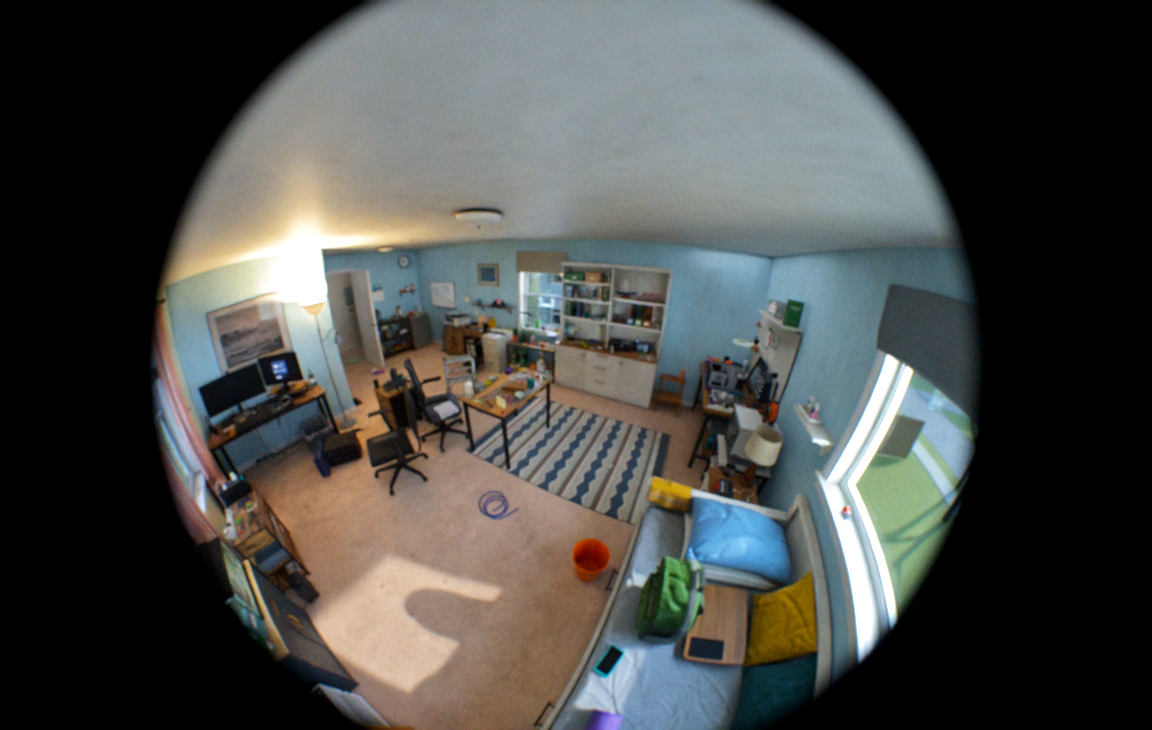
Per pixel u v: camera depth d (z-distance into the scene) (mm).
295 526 1471
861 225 627
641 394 3758
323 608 961
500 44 214
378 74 213
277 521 1237
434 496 2186
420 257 5633
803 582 729
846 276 1128
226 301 1450
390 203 1110
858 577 491
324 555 1353
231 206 395
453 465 2594
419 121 408
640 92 335
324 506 1783
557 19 169
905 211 324
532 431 3237
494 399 2521
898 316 625
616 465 2722
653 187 944
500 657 1030
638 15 149
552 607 1382
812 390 1466
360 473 2276
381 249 3816
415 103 334
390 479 2286
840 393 1110
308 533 1469
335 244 2420
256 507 978
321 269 2493
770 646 582
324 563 1291
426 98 326
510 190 1102
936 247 348
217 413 1356
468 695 759
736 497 1593
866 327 918
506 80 310
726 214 1186
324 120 275
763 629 682
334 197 790
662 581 798
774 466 1784
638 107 388
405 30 139
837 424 1077
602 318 3836
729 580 1021
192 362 1115
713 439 2699
